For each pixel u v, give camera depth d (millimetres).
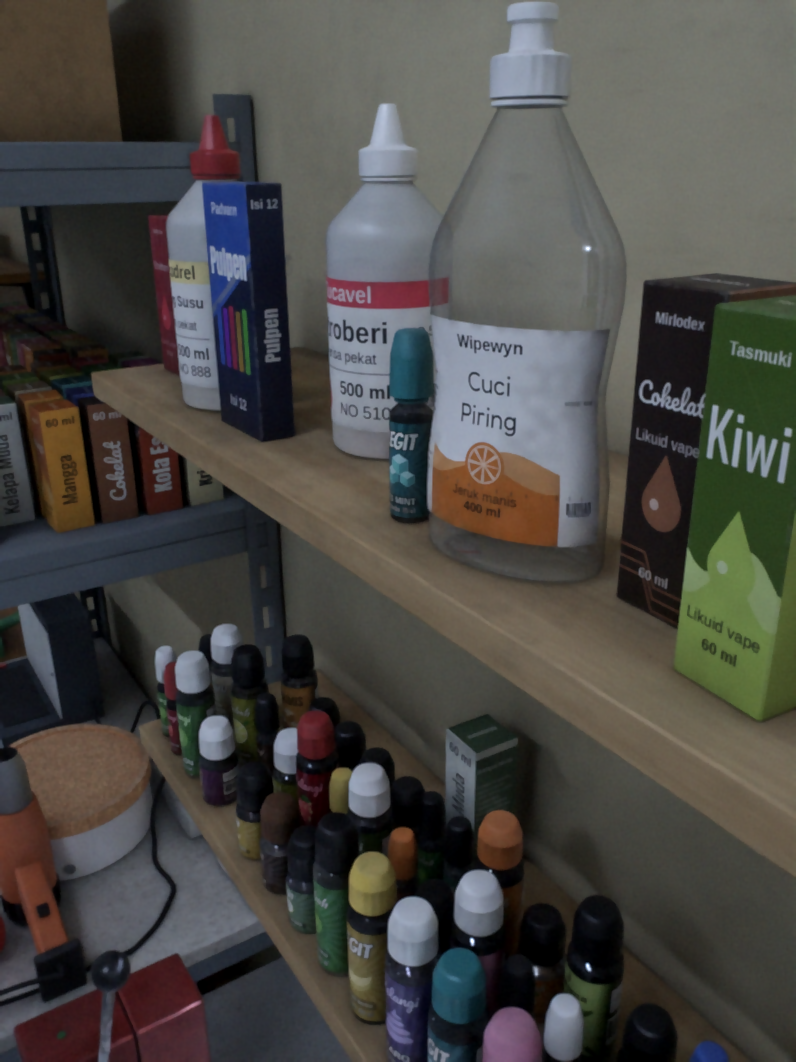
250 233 536
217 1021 1062
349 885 568
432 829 661
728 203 456
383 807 647
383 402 529
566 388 354
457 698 775
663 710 297
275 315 560
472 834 636
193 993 858
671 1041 502
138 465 963
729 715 294
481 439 375
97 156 803
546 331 345
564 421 359
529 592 378
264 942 1204
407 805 692
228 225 553
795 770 267
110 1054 810
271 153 851
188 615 1385
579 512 370
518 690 698
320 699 812
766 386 263
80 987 1095
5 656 1911
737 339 269
